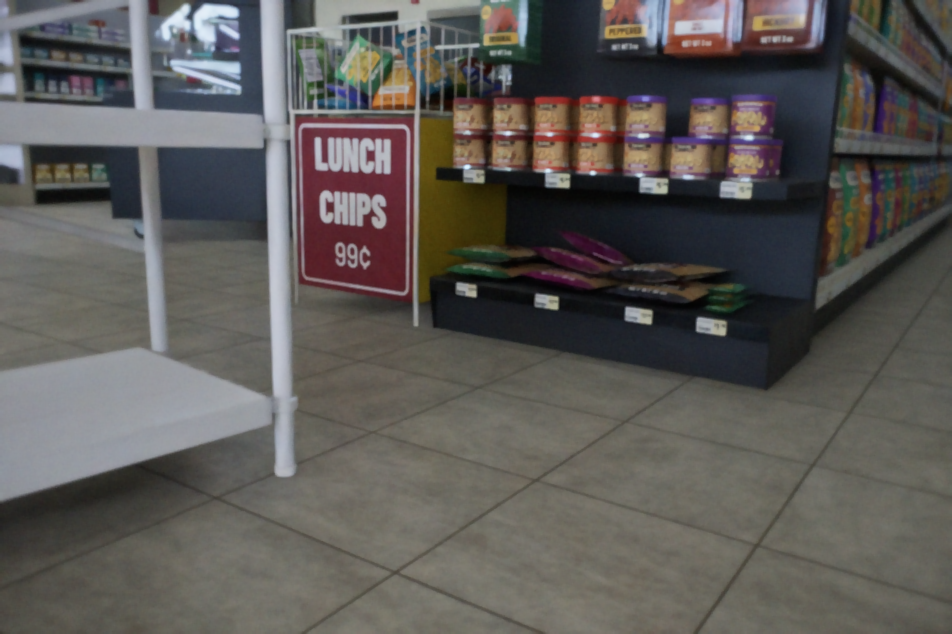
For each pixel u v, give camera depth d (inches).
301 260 91.31
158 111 36.19
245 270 115.15
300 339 76.33
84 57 220.71
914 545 39.18
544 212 87.77
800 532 40.22
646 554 37.64
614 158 72.85
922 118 145.32
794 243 73.41
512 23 77.57
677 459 49.25
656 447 51.14
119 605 32.47
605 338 71.61
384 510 41.43
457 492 43.79
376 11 407.27
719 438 53.03
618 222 82.98
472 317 79.65
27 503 41.18
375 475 45.74
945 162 208.21
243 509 41.13
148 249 51.92
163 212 143.49
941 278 124.65
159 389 44.10
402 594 33.79
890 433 54.82
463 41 418.17
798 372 69.40
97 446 36.60
